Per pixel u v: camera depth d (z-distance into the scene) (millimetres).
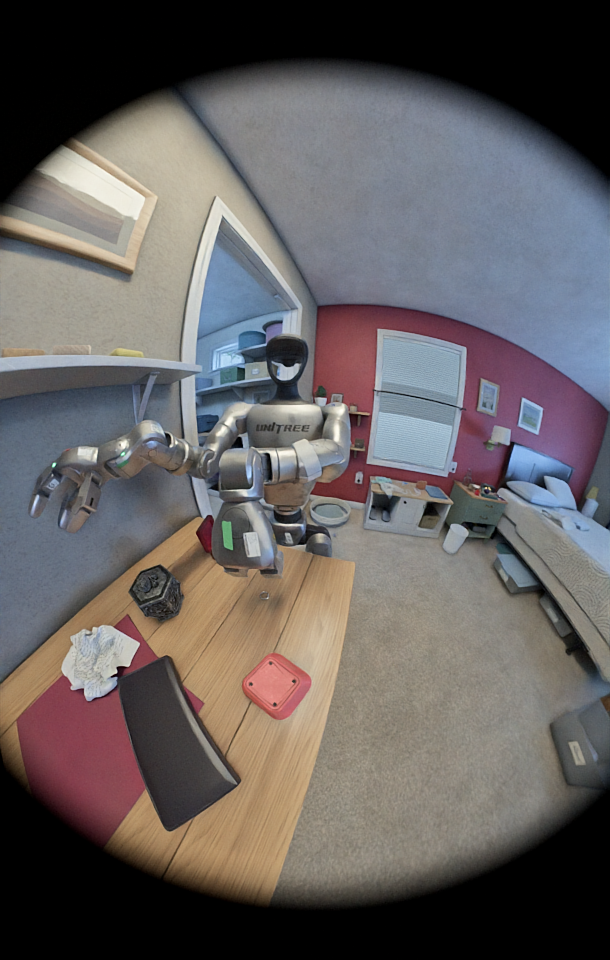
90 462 109
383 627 779
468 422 1368
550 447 974
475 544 1382
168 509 435
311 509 1814
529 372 818
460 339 1043
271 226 311
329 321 1364
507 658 331
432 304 887
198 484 547
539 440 1035
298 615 284
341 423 363
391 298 995
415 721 253
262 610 285
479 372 1112
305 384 1488
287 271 643
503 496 1257
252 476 193
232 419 385
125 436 150
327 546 556
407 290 820
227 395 1997
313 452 260
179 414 422
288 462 252
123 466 143
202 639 197
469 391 1240
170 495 440
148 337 226
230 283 794
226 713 94
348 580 373
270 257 457
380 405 1623
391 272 662
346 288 970
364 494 2033
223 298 984
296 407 396
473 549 1317
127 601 194
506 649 382
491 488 1338
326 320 1365
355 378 1567
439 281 582
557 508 820
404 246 389
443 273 490
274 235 371
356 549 1451
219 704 104
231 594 307
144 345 227
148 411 313
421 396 1455
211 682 132
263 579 360
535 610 484
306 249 533
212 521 422
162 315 228
